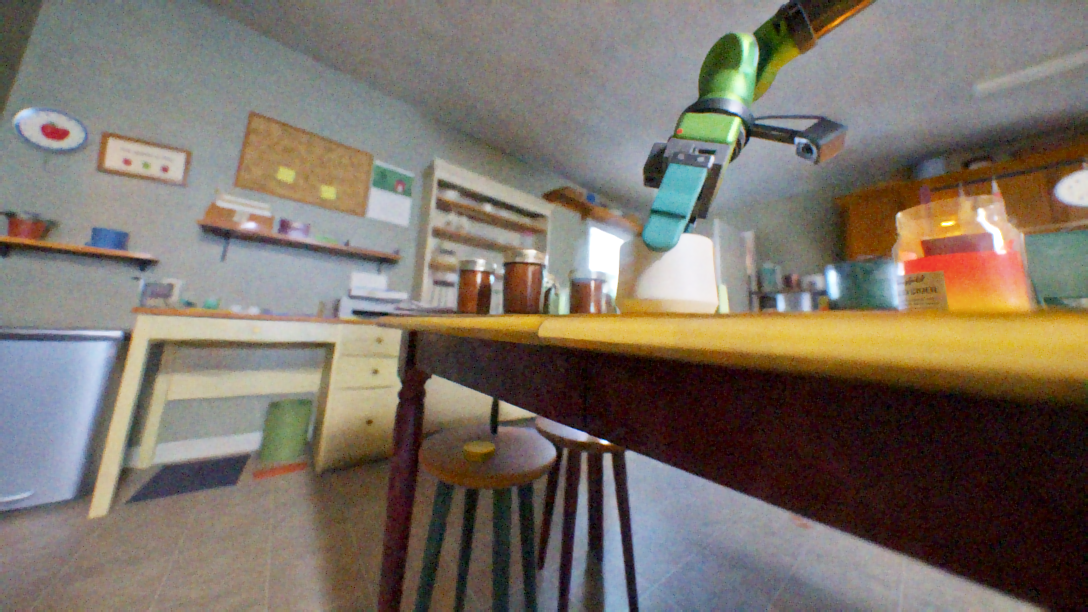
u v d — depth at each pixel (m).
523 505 0.769
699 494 1.508
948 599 0.948
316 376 1.924
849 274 1.639
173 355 1.550
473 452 0.675
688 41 1.825
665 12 1.670
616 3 1.639
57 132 1.423
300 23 1.849
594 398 0.303
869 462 0.161
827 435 0.175
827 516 0.170
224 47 1.818
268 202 1.882
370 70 2.166
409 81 2.244
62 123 1.433
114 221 1.512
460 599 0.810
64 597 0.795
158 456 1.526
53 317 1.382
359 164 2.198
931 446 0.147
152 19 1.648
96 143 1.498
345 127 2.180
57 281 1.397
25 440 1.133
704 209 0.318
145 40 1.626
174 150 1.643
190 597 0.814
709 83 0.307
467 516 0.814
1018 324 0.103
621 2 1.632
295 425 1.660
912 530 0.148
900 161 2.865
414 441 0.718
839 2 0.251
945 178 2.529
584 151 2.986
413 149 2.471
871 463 0.161
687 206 0.242
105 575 0.866
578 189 3.675
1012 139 2.494
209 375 1.639
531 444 0.788
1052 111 2.190
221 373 1.667
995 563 0.130
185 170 1.662
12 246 1.335
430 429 1.953
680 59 1.946
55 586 0.824
